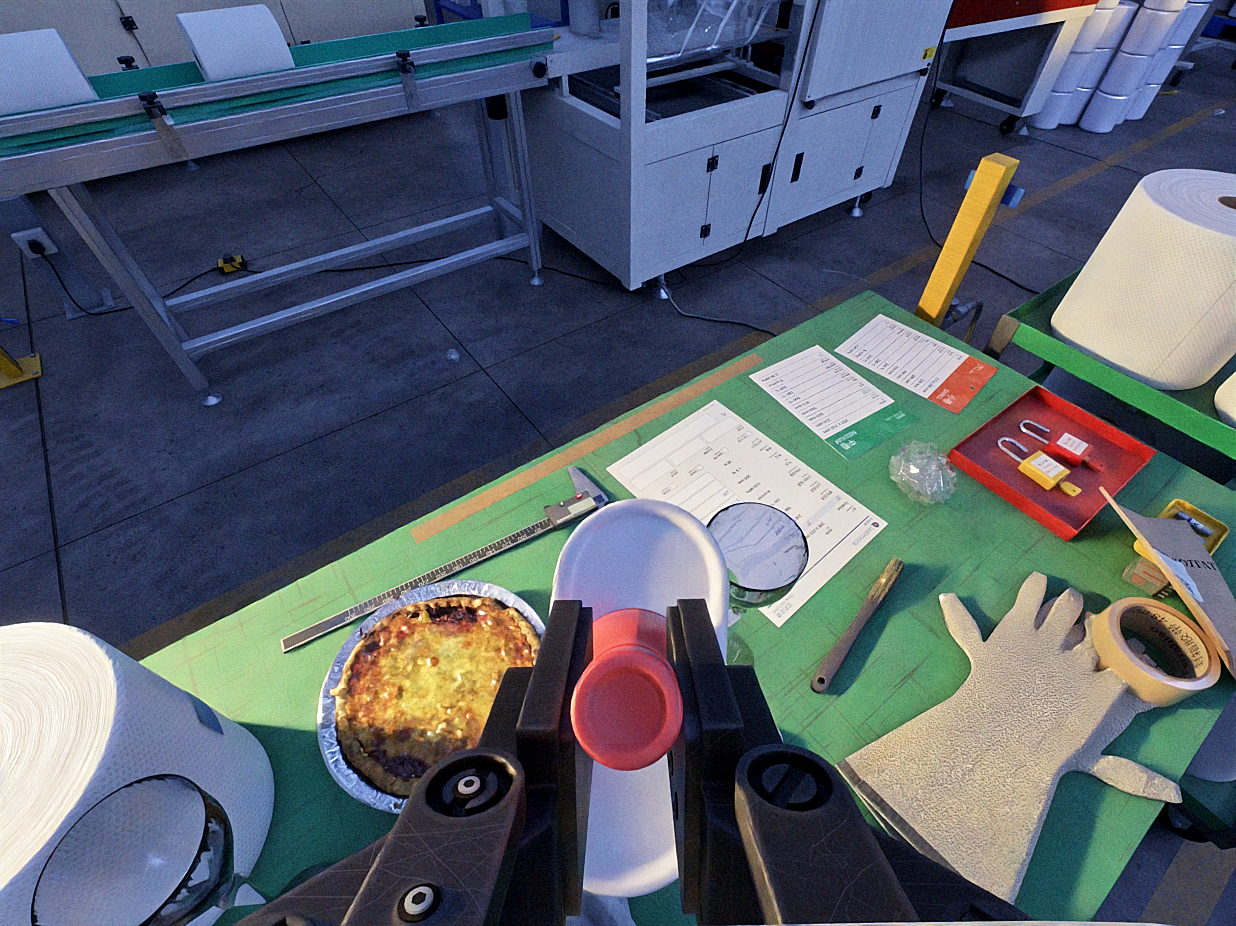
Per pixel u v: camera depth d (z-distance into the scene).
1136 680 0.569
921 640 0.626
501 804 0.062
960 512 0.741
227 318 2.321
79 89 1.405
